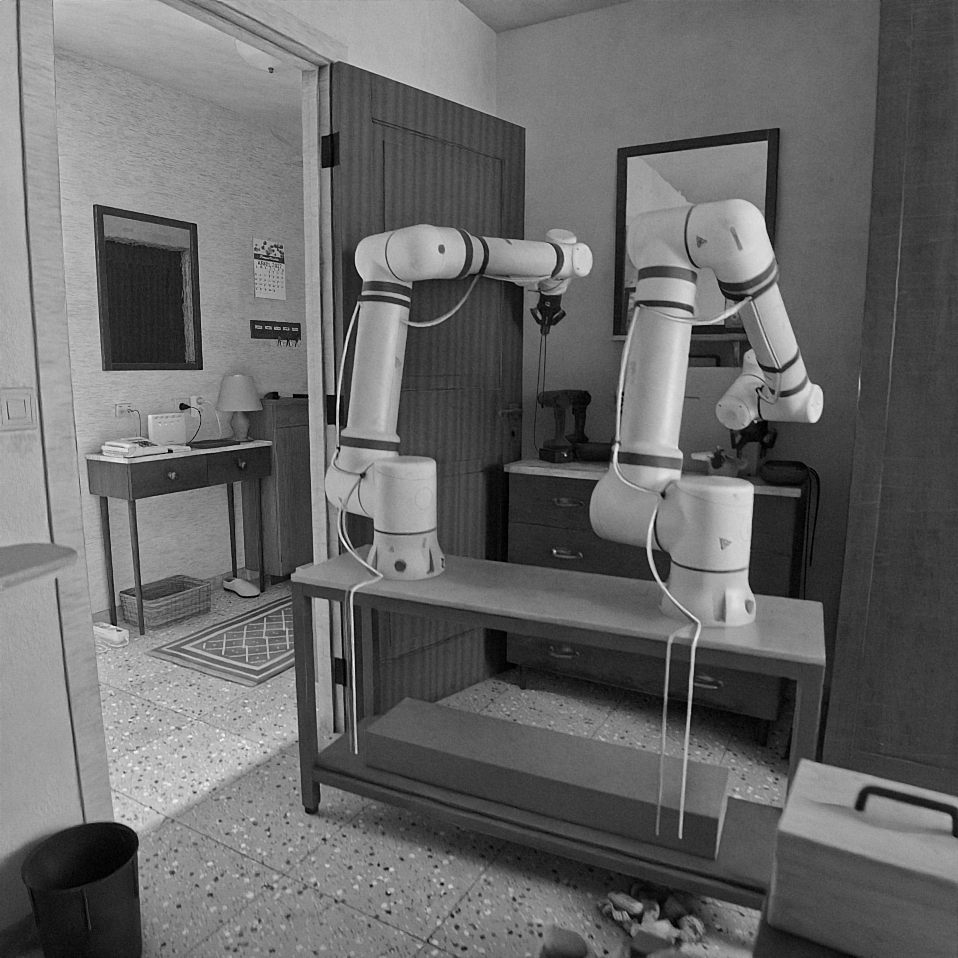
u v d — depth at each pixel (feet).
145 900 5.010
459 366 7.846
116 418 10.427
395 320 6.011
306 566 8.518
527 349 9.388
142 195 10.454
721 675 7.162
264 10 5.628
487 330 8.097
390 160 6.855
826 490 7.835
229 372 12.227
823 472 7.826
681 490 4.732
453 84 8.218
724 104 7.789
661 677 7.482
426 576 5.688
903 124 5.385
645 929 4.538
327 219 6.636
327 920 4.880
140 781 6.514
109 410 10.317
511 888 5.223
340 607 7.223
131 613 10.447
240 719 7.746
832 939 2.879
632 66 8.217
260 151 12.366
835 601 7.941
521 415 8.666
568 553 7.820
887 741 6.080
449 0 7.991
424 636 7.959
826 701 8.090
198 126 11.190
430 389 7.574
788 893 2.958
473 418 8.076
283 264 13.080
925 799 2.911
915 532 5.769
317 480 7.135
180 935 4.697
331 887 5.209
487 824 5.316
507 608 4.997
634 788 5.127
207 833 5.796
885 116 5.437
